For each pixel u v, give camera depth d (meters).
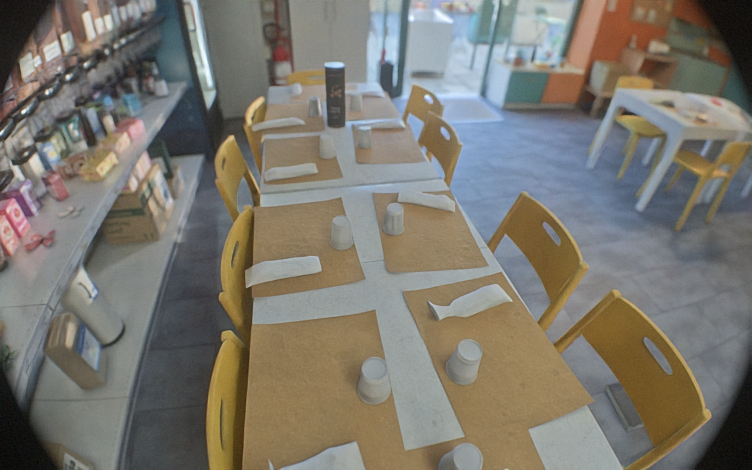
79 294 1.204
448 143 1.684
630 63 3.813
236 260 1.022
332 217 1.146
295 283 0.922
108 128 1.594
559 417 0.670
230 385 0.732
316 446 0.619
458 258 1.019
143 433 1.247
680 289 1.939
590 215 2.487
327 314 0.851
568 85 4.020
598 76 3.867
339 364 0.749
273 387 0.703
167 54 2.233
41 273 0.944
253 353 0.760
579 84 4.038
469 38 6.980
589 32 3.790
